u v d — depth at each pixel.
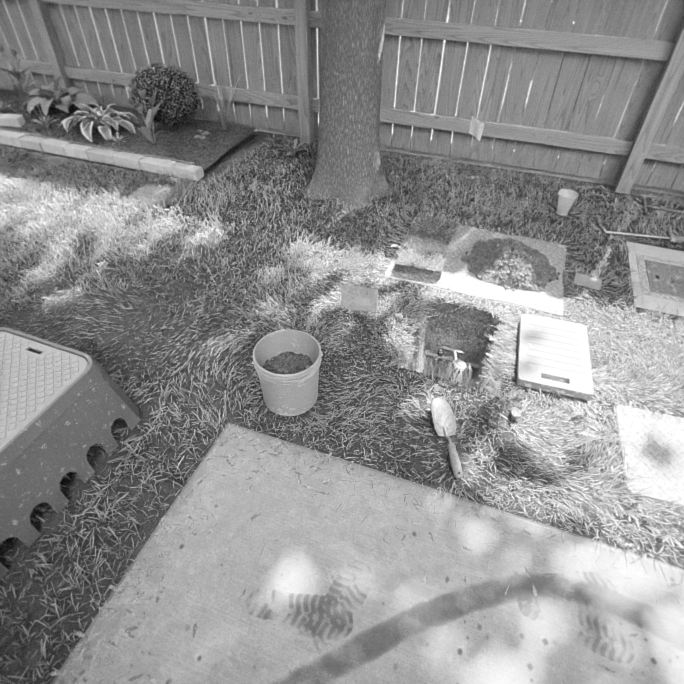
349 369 1.979
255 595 1.336
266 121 3.860
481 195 3.077
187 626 1.277
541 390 1.912
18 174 3.256
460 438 1.723
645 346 2.092
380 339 2.116
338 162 2.931
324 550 1.431
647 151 3.016
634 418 1.811
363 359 2.023
